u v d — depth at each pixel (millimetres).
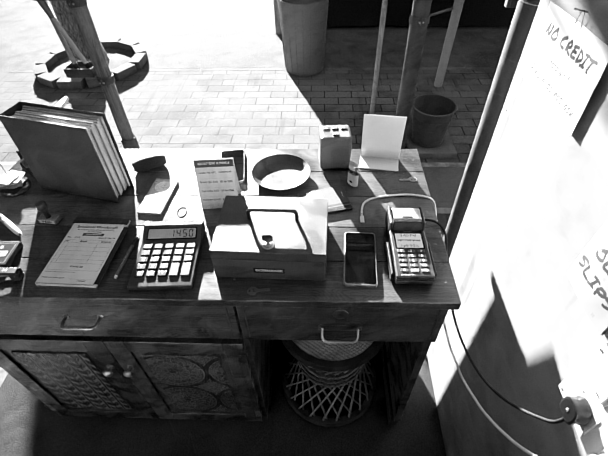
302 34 3289
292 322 962
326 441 1466
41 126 982
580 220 700
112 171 1078
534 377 845
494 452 1033
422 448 1443
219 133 2933
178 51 4010
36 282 911
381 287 896
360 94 3311
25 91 3467
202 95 3349
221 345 1051
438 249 972
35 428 1513
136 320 976
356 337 966
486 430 1084
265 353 1392
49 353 1118
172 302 891
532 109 862
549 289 793
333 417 1499
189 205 1100
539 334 828
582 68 684
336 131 1146
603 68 632
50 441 1480
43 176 1122
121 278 927
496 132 1039
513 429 934
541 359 819
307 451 1443
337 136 1128
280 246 867
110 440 1480
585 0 688
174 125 3023
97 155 1000
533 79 839
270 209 904
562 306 750
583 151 693
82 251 972
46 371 1198
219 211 1081
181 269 924
